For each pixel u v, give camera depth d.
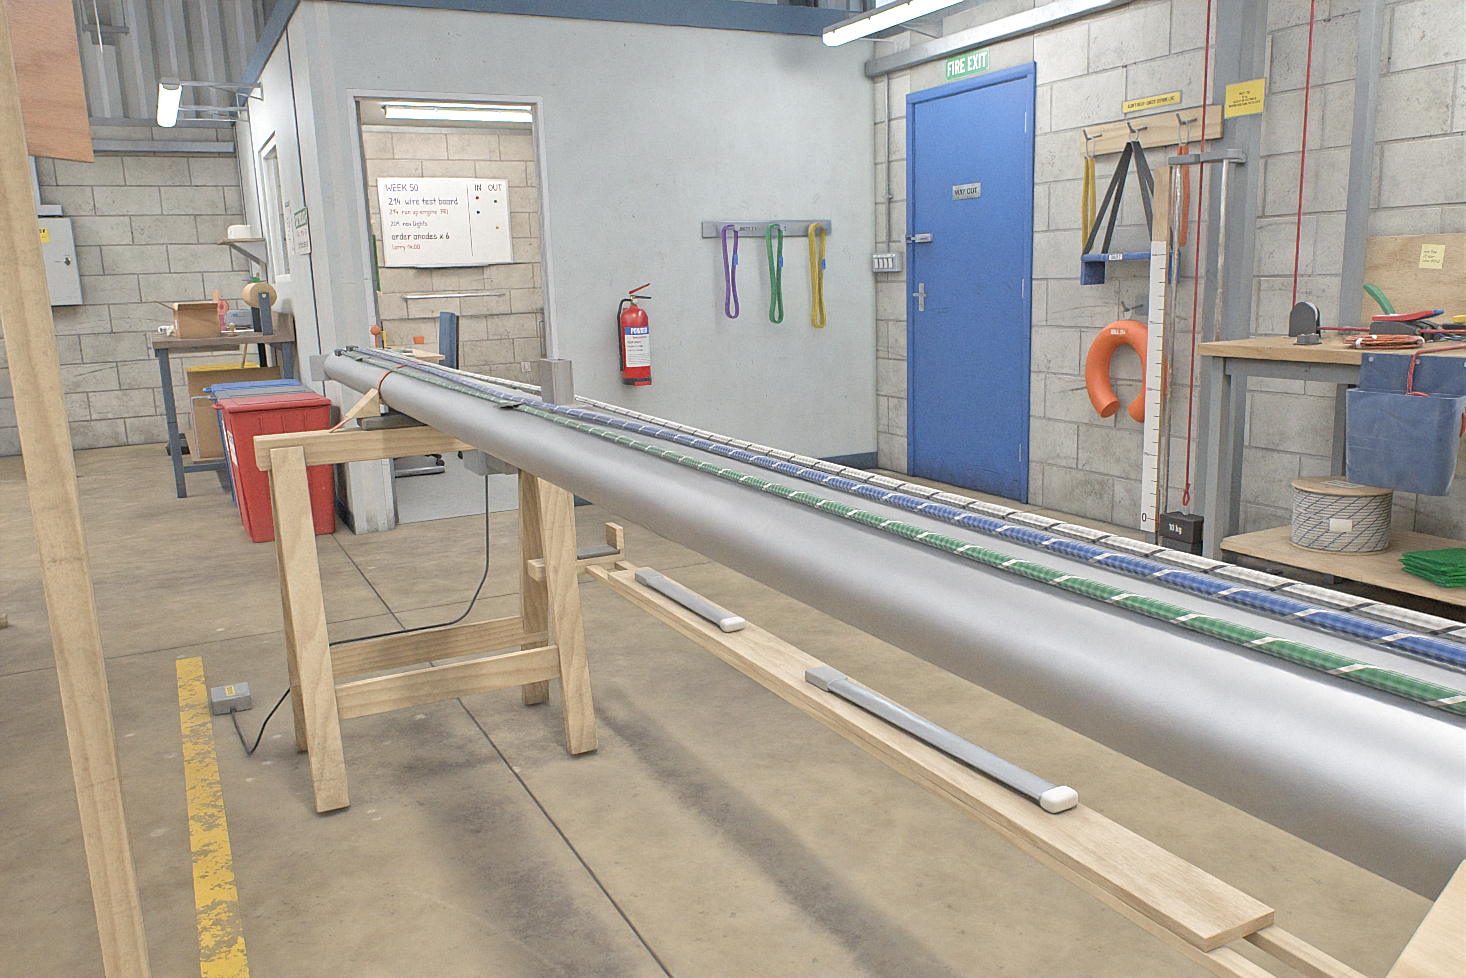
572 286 5.723
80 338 8.573
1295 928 2.011
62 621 1.255
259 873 2.321
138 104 8.681
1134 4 4.656
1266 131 4.187
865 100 6.319
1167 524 4.249
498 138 9.750
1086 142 4.865
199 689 3.399
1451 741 0.490
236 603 4.314
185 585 4.602
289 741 2.989
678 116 5.835
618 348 5.889
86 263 8.512
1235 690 0.577
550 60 5.492
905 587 0.818
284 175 6.266
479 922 2.117
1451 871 0.476
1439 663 0.536
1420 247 3.696
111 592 4.533
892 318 6.436
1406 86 3.713
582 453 1.435
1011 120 5.384
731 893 2.187
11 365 1.195
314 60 5.020
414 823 2.513
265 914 2.168
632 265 5.851
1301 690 0.553
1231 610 0.630
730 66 5.921
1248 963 1.198
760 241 6.163
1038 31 5.157
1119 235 4.874
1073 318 5.175
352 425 5.344
